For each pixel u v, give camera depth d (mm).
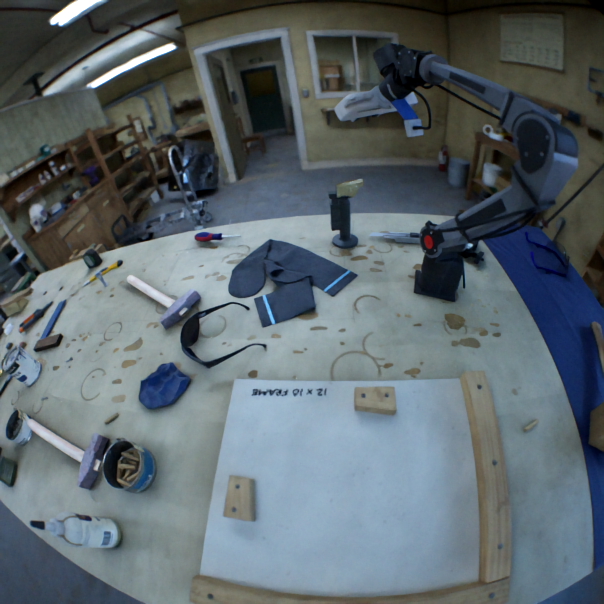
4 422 464
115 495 344
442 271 455
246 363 477
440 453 310
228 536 285
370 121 2781
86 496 342
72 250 1917
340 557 252
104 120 2540
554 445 270
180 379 455
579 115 666
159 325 578
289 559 259
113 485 326
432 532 247
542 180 165
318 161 3313
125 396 470
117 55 2415
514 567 183
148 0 899
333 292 549
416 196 2554
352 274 575
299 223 757
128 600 719
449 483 281
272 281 605
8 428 408
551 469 250
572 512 190
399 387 384
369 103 376
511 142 1499
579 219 1173
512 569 182
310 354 468
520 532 213
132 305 648
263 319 532
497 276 516
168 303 581
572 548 153
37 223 1657
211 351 506
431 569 215
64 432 431
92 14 787
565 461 246
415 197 2538
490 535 204
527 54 731
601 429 216
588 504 182
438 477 290
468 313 465
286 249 667
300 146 3117
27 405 491
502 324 434
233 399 416
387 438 340
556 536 181
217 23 1582
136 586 244
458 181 2621
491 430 289
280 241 702
